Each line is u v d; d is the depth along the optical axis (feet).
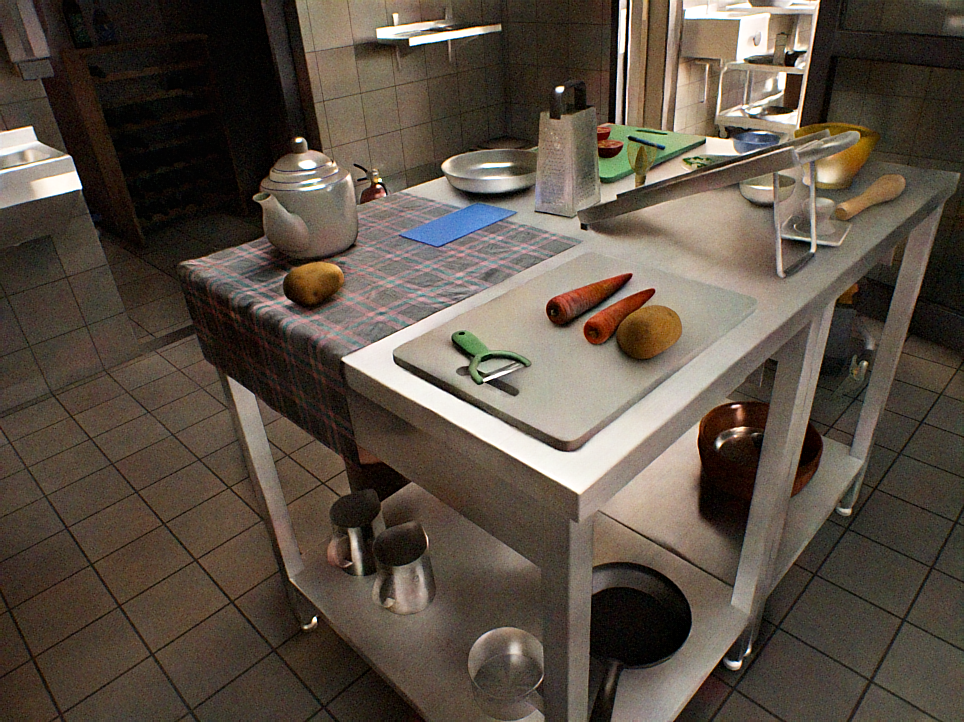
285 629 5.182
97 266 8.267
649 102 15.151
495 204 4.297
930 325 8.069
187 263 3.702
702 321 2.759
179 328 9.645
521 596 4.559
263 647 5.054
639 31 10.685
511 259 3.519
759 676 4.626
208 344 3.839
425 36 9.614
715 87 16.347
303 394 3.150
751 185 4.137
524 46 11.424
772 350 2.815
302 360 2.993
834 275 3.151
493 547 4.948
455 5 10.756
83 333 8.405
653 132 5.525
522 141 11.749
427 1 10.363
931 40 7.082
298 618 5.084
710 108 16.504
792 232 3.515
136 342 8.924
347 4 9.452
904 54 7.356
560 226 3.897
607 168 4.689
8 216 6.554
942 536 5.579
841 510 5.843
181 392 8.179
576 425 2.213
